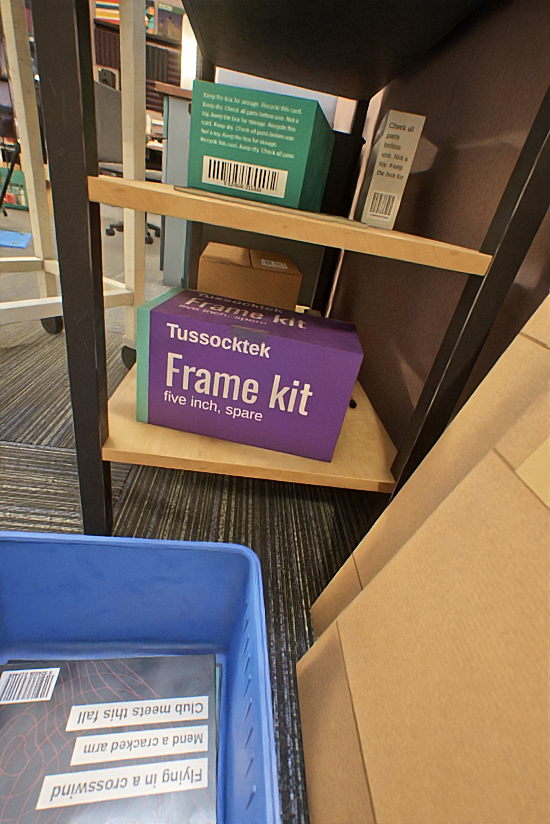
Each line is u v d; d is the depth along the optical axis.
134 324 0.912
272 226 0.334
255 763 0.251
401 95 0.842
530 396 0.284
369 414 0.641
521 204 0.330
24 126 0.855
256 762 0.249
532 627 0.215
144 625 0.403
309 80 0.885
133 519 0.567
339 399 0.453
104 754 0.322
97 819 0.291
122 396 0.551
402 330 0.678
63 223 0.325
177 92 1.459
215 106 0.419
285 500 0.662
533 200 0.329
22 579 0.356
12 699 0.343
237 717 0.324
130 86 0.697
